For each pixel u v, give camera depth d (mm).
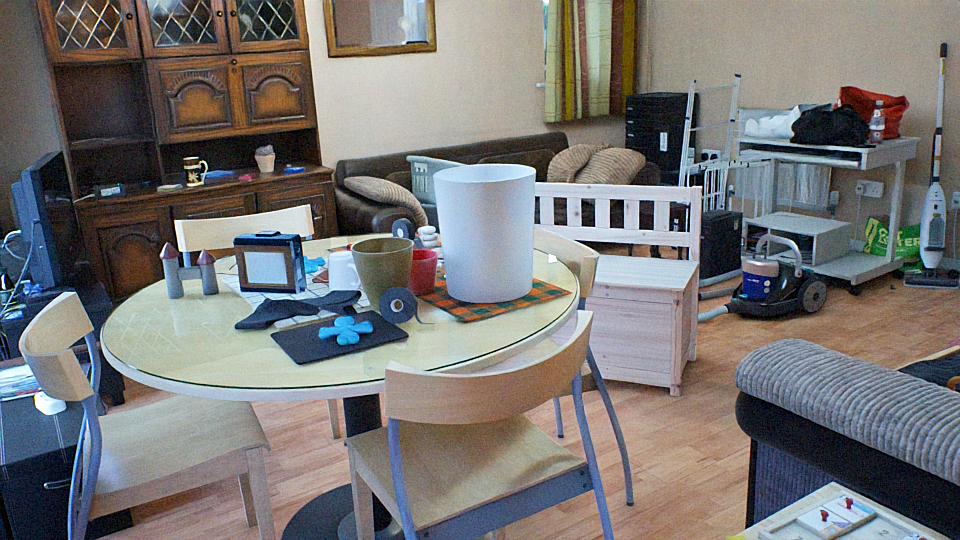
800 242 4407
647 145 5499
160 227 3836
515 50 5301
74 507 2086
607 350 3032
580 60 5506
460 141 5226
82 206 3613
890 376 1561
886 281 4122
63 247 3188
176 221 2739
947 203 4185
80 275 3349
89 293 3142
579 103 5558
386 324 1730
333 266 1970
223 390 1464
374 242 1872
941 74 4020
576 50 5435
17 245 3395
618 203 4947
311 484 2499
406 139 5002
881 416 1445
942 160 4163
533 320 1735
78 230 3594
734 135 5297
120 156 4083
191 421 1964
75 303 1956
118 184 3775
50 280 3033
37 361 1592
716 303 3932
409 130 4999
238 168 4420
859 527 1351
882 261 4137
